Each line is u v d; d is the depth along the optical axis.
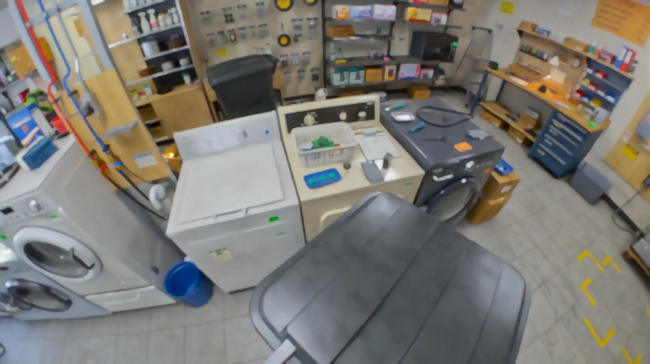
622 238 1.663
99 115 0.824
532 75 2.805
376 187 1.209
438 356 0.395
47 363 1.054
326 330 0.452
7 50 1.410
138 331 1.401
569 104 2.220
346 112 1.538
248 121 1.388
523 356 1.167
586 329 1.158
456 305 0.471
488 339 0.418
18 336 1.123
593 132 1.839
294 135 1.346
